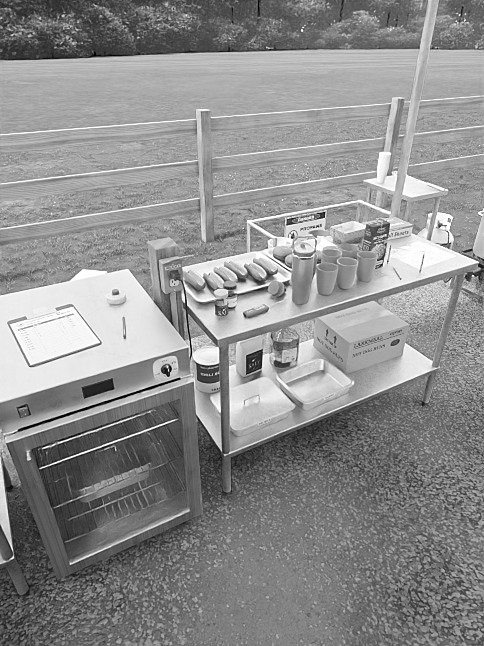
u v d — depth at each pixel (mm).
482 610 1711
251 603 1730
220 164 4496
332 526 2001
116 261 4324
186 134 4200
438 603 1732
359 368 2478
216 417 2172
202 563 1860
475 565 1856
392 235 2386
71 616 1690
